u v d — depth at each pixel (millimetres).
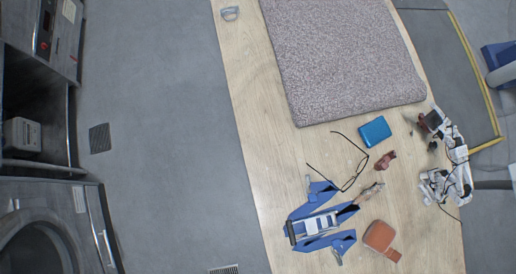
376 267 765
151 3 1895
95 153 1701
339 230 786
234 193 1669
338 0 891
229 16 897
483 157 1701
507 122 1750
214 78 1785
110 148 1707
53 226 955
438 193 727
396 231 783
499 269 1553
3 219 706
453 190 607
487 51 1782
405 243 775
